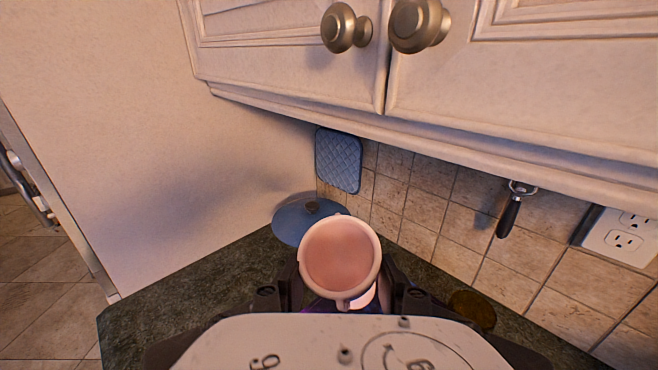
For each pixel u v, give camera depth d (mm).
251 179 670
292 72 275
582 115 124
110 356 434
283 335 74
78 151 402
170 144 497
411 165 580
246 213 697
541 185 165
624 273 374
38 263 1741
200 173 562
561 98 128
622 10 105
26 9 321
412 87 182
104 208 453
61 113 374
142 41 413
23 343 1264
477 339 74
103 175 436
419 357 64
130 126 440
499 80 143
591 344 435
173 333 467
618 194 139
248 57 326
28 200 507
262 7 279
